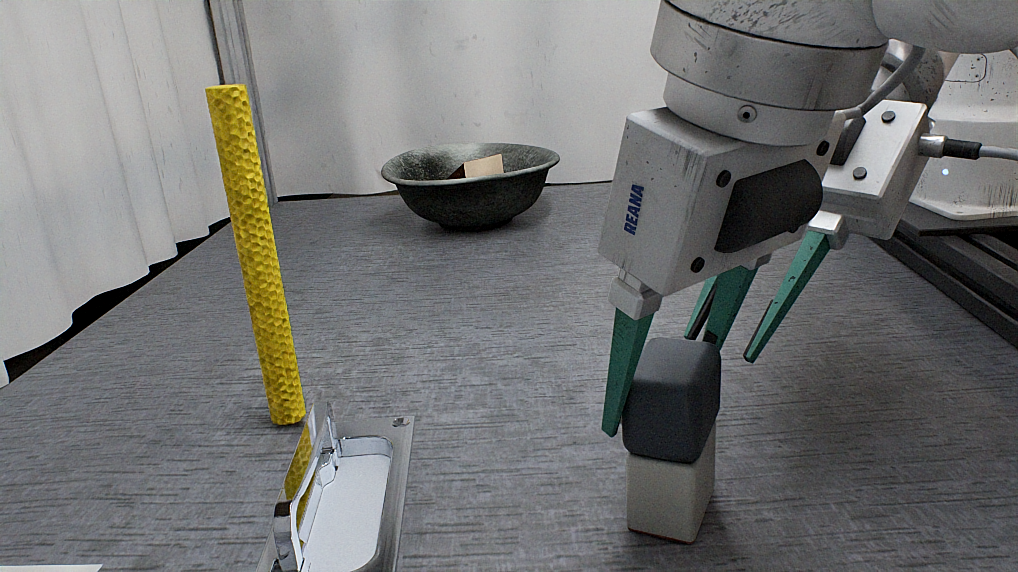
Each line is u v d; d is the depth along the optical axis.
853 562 0.336
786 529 0.359
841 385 0.480
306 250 0.825
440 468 0.424
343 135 1.030
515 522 0.377
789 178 0.284
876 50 0.246
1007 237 0.703
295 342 0.599
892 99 0.385
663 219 0.271
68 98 0.686
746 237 0.274
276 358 0.457
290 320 0.642
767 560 0.340
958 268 0.578
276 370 0.459
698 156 0.253
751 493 0.386
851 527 0.357
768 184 0.277
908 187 0.380
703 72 0.251
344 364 0.556
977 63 0.622
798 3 0.229
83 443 0.475
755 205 0.269
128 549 0.377
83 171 0.706
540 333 0.584
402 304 0.659
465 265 0.744
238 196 0.424
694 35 0.249
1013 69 0.611
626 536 0.362
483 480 0.411
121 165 0.753
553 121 1.010
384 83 1.018
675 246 0.270
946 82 0.651
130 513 0.404
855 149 0.374
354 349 0.579
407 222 0.904
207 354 0.588
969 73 0.628
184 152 0.870
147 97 0.833
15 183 0.602
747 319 0.583
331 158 1.051
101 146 0.721
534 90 1.005
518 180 0.803
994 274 0.531
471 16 0.973
